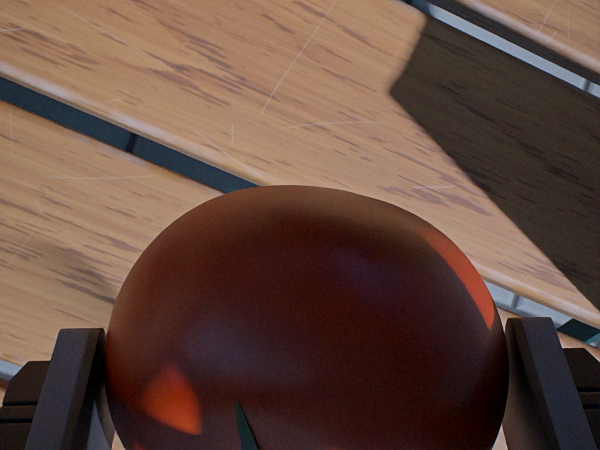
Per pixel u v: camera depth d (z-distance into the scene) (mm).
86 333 183
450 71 315
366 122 310
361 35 308
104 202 293
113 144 1003
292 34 303
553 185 325
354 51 308
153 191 296
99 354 182
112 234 294
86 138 291
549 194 325
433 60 314
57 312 291
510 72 320
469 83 317
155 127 295
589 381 176
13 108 286
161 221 297
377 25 309
